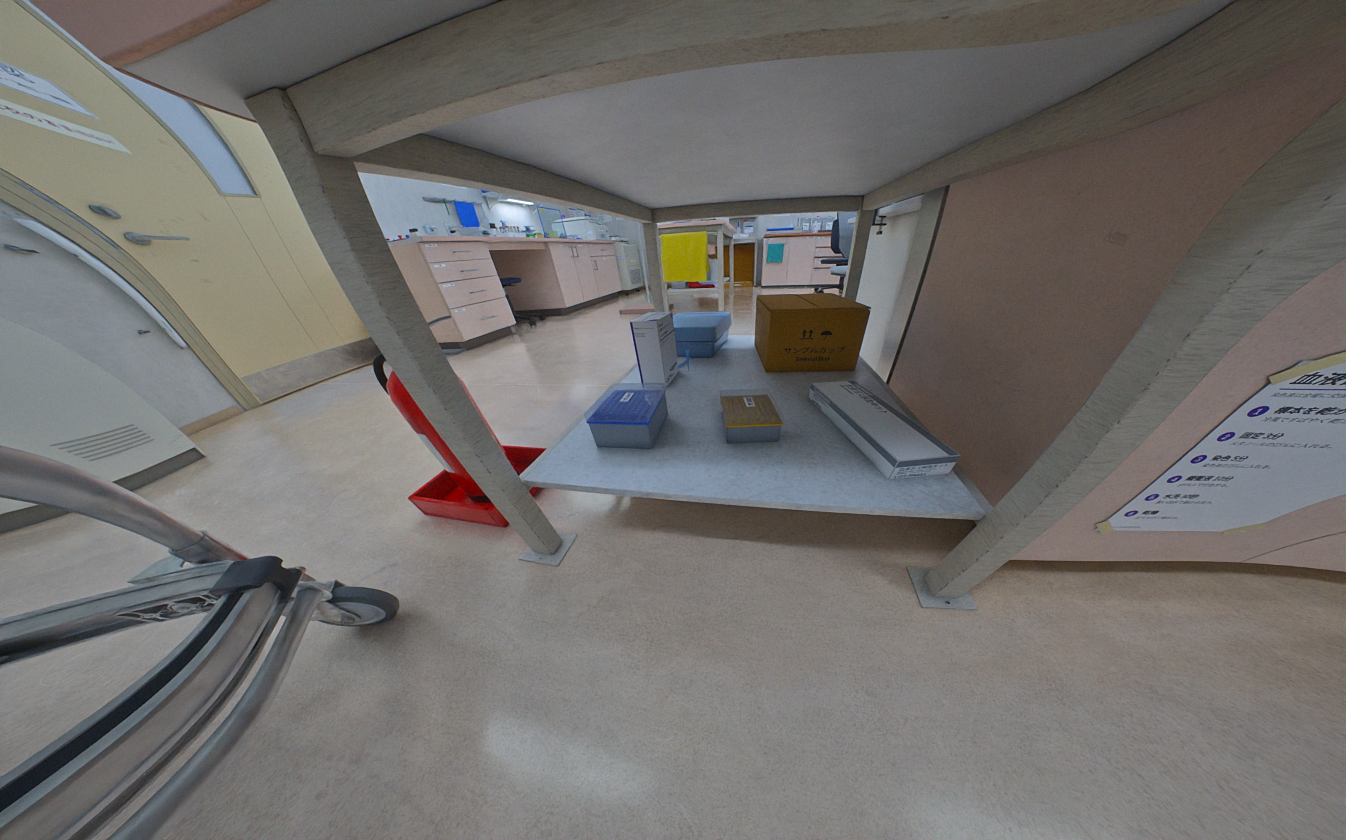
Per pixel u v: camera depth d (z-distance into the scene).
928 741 0.286
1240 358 0.199
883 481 0.431
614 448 0.547
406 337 0.294
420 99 0.160
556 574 0.532
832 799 0.248
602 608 0.472
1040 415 0.391
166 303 1.016
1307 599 0.357
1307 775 0.241
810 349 0.782
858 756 0.282
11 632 0.213
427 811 0.241
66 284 0.827
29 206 0.789
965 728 0.291
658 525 0.626
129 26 0.131
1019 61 0.188
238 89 0.157
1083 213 0.312
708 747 0.303
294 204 1.398
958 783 0.247
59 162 0.821
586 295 3.429
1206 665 0.304
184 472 0.861
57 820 0.144
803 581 0.496
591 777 0.276
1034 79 0.209
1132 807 0.225
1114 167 0.266
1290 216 0.128
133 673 0.348
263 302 1.373
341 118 0.170
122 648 0.376
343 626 0.433
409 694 0.349
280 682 0.241
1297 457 0.239
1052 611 0.400
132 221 0.911
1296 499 0.269
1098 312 0.309
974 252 0.523
